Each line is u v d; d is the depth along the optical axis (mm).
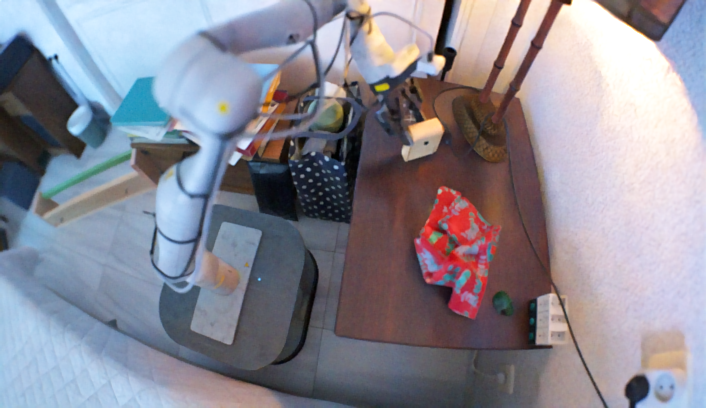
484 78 948
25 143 1101
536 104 722
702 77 183
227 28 265
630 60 339
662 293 257
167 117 843
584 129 501
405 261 557
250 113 271
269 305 771
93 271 1061
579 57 502
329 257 1139
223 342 710
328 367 958
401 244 572
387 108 527
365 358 974
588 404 347
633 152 352
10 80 705
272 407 572
